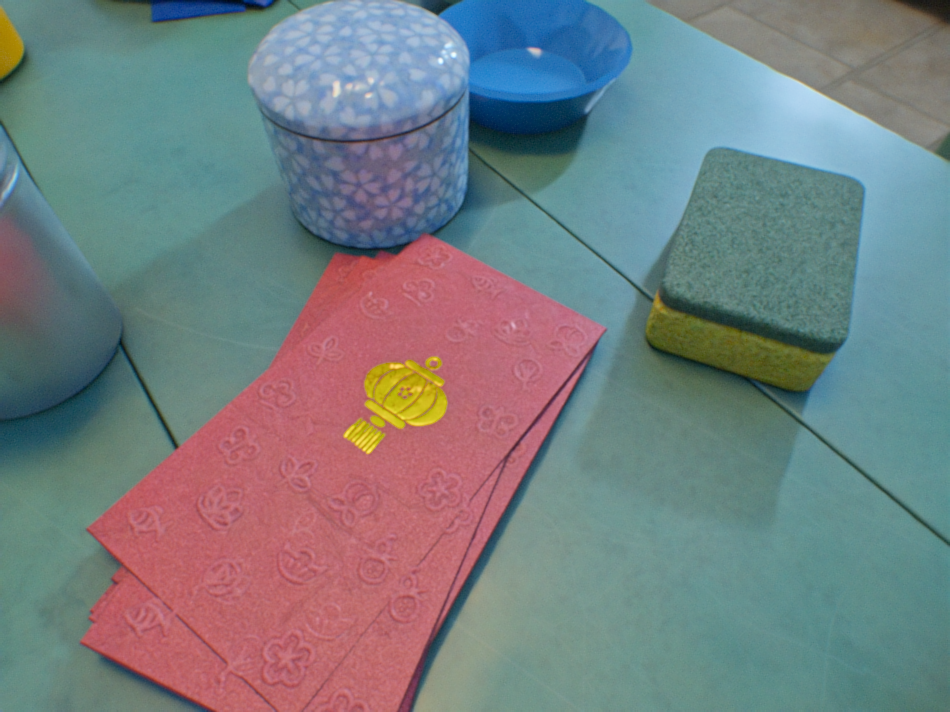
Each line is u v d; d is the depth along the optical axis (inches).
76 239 11.68
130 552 7.80
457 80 9.99
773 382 9.61
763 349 9.19
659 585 8.01
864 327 10.40
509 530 8.44
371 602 7.46
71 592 7.98
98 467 8.99
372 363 9.46
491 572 8.12
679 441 9.20
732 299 9.07
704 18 75.60
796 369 9.23
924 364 9.97
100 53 15.42
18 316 8.37
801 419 9.41
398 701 6.87
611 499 8.68
